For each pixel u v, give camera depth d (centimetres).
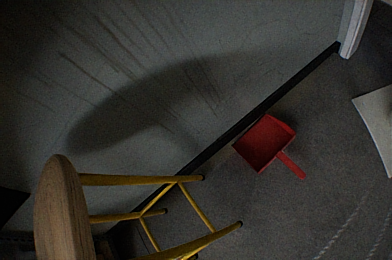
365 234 41.2
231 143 75.9
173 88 36.9
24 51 9.6
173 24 24.7
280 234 55.1
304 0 34.3
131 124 36.5
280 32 41.5
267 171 66.1
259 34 38.2
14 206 16.2
